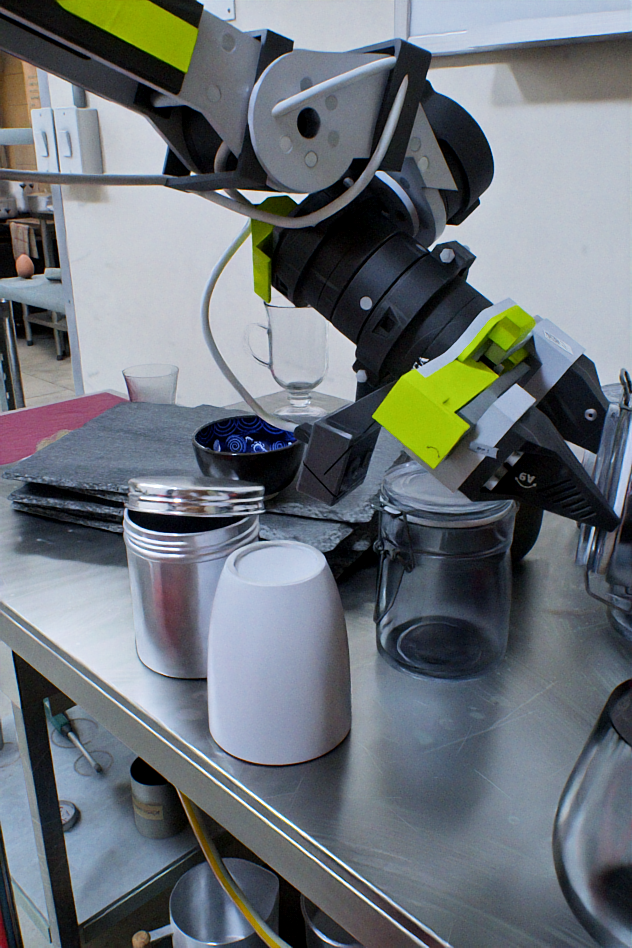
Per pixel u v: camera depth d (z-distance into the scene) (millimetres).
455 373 365
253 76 339
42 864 1113
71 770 1459
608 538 367
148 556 507
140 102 367
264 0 1156
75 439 812
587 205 908
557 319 969
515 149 950
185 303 1468
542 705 508
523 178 953
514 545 650
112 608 618
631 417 377
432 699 514
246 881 1210
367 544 664
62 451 784
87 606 621
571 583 646
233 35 330
